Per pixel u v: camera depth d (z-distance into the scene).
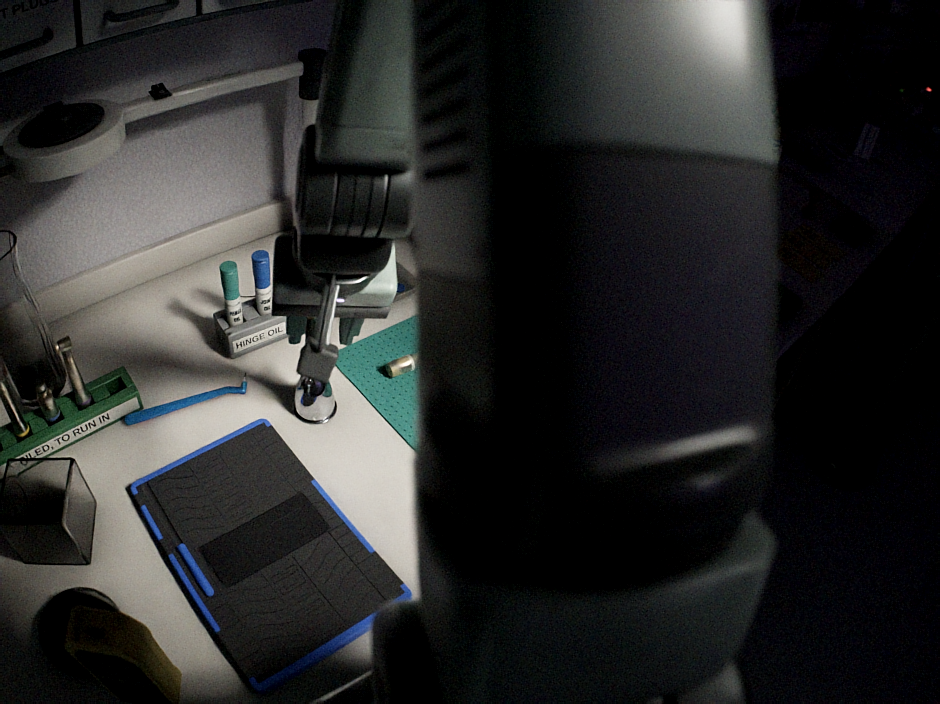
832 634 1.488
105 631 0.341
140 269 0.837
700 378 0.138
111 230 0.787
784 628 1.505
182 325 0.805
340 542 0.604
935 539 1.735
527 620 0.134
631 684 0.152
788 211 1.247
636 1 0.120
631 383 0.132
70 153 0.553
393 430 0.728
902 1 1.711
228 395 0.733
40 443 0.609
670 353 0.134
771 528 1.749
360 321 0.576
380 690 0.191
